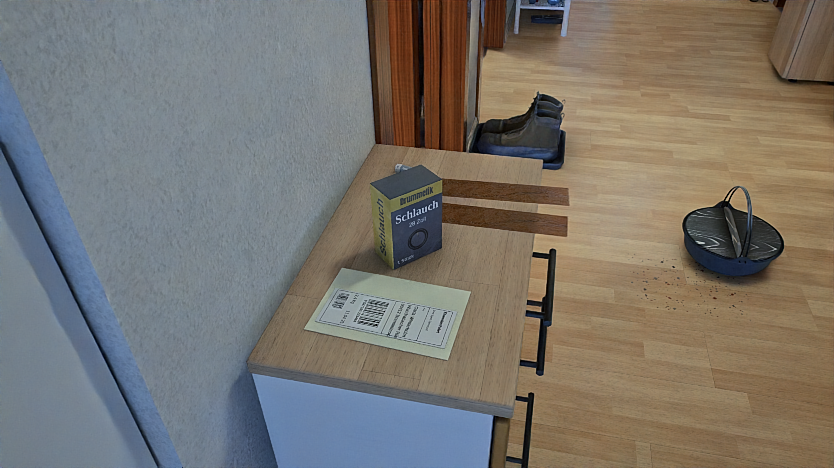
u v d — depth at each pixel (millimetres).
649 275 1788
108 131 421
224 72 560
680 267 1815
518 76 3027
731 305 1680
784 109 2676
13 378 394
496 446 630
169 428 541
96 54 401
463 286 715
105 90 413
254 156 638
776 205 2072
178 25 484
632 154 2373
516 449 1326
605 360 1527
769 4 3936
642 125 2572
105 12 404
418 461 676
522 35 3522
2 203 370
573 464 1295
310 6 735
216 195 572
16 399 399
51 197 389
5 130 363
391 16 1945
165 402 530
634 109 2700
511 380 601
